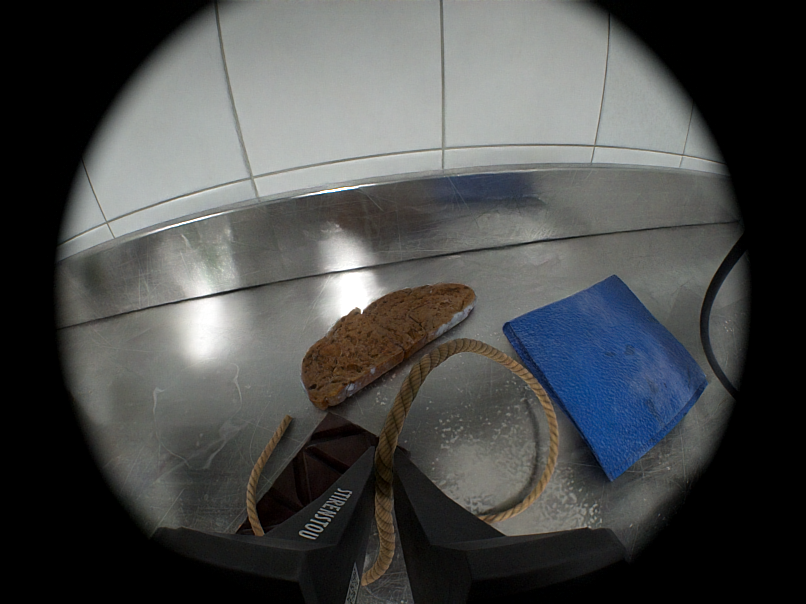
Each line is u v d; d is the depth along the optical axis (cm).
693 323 29.0
